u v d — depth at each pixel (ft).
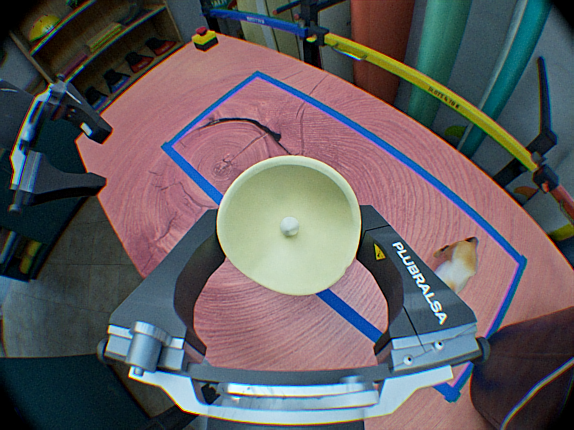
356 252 0.444
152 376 0.237
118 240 4.496
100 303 4.003
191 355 0.276
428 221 1.418
